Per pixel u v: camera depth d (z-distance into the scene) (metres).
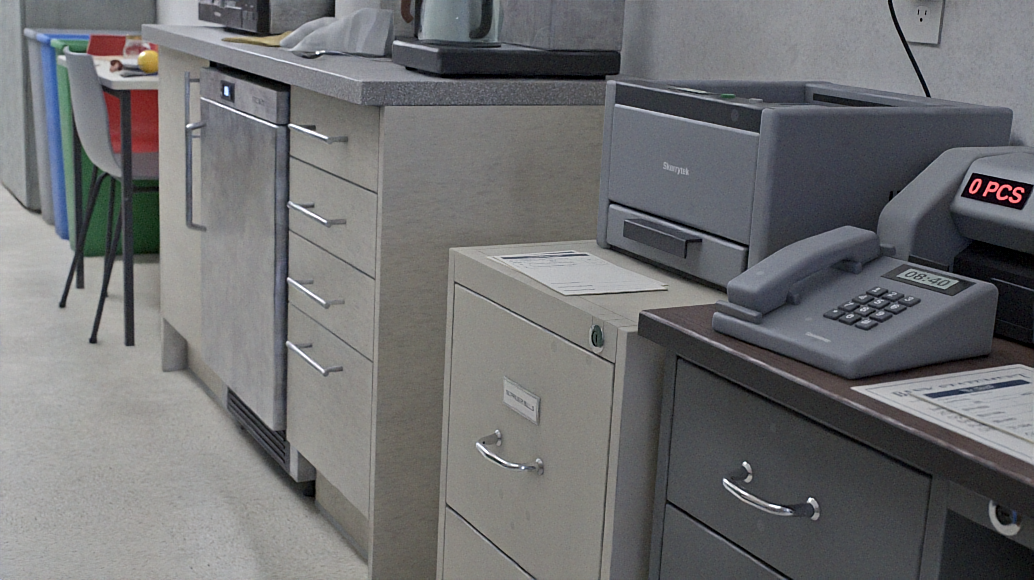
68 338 3.861
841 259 1.369
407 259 2.238
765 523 1.315
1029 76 1.730
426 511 2.367
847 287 1.351
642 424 1.495
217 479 2.885
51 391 3.396
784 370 1.234
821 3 2.065
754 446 1.323
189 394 3.428
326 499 2.718
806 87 1.978
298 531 2.646
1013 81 1.753
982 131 1.698
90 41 4.553
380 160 2.187
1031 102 1.730
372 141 2.211
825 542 1.239
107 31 5.524
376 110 2.188
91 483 2.828
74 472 2.883
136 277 4.617
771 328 1.297
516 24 2.419
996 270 1.470
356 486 2.380
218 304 3.000
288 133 2.585
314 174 2.465
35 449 3.002
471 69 2.259
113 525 2.629
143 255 4.953
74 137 4.308
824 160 1.586
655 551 1.491
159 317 4.131
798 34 2.117
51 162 5.160
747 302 1.323
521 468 1.639
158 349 3.800
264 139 2.635
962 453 1.045
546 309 1.611
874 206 1.640
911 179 1.659
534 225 2.340
